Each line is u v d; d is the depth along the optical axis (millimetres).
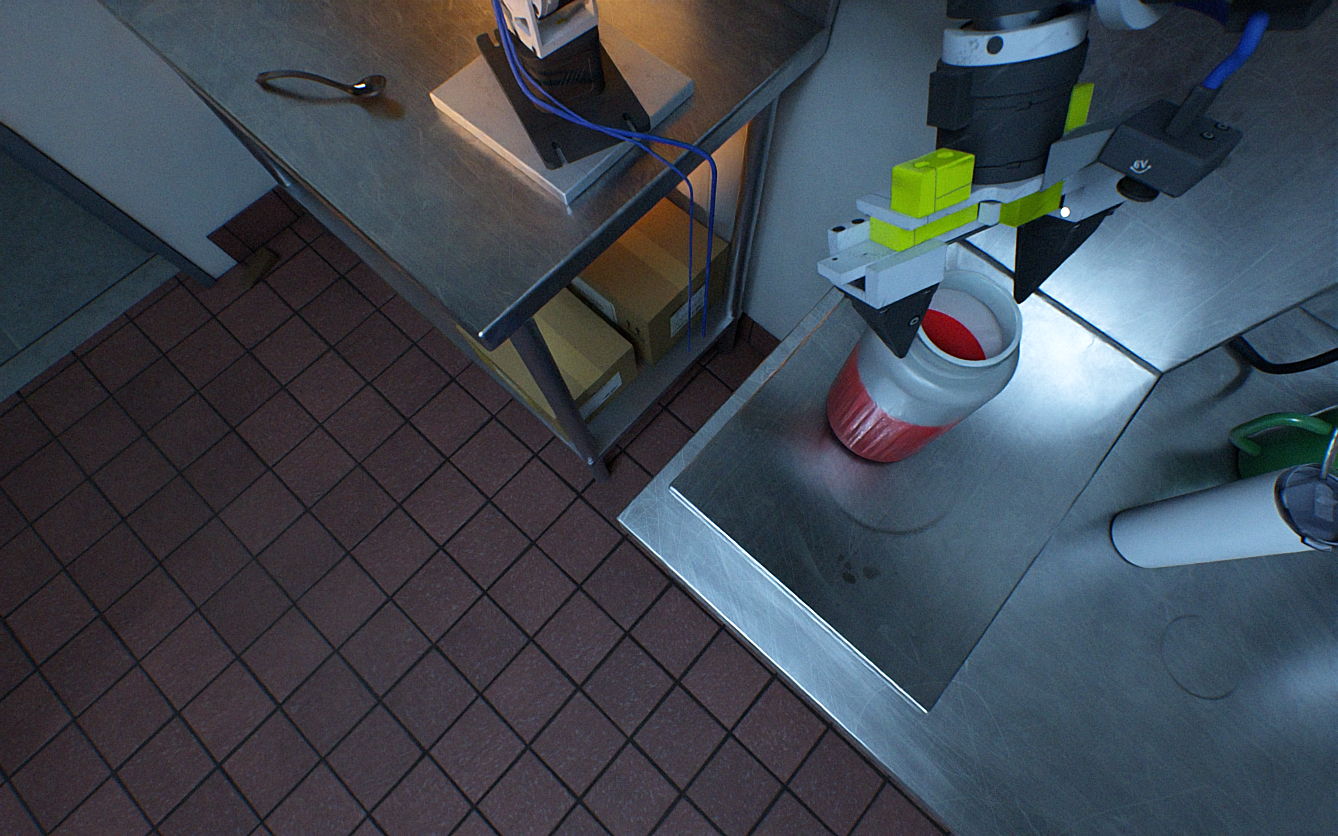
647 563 1378
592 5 566
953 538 475
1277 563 499
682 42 706
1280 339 566
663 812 1220
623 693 1289
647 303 1140
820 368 521
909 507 482
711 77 689
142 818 1207
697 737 1264
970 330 419
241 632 1322
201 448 1455
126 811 1210
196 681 1289
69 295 1584
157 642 1314
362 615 1335
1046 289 539
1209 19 331
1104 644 477
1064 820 438
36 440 1458
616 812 1219
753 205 994
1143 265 460
